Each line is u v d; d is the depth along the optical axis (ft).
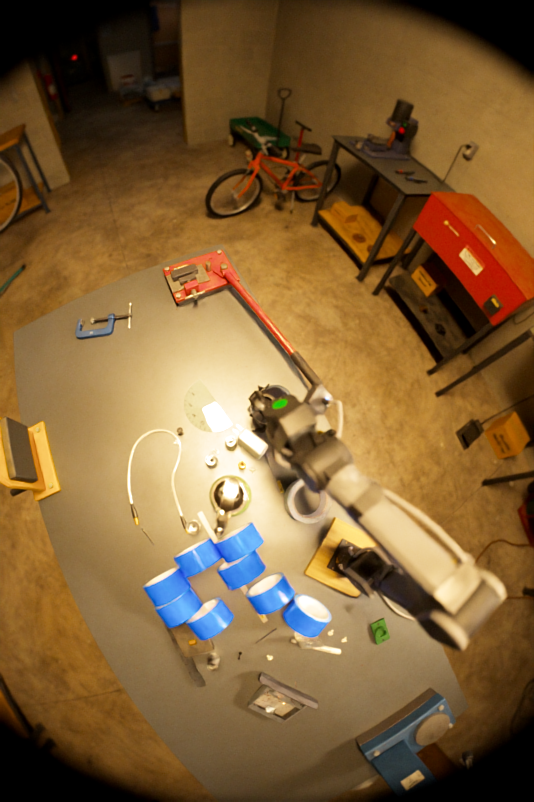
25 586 3.652
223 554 1.783
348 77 4.829
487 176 3.806
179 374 2.443
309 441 1.454
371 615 1.906
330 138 6.869
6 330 5.351
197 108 7.407
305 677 1.677
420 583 0.840
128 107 10.876
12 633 3.213
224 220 7.097
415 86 3.705
